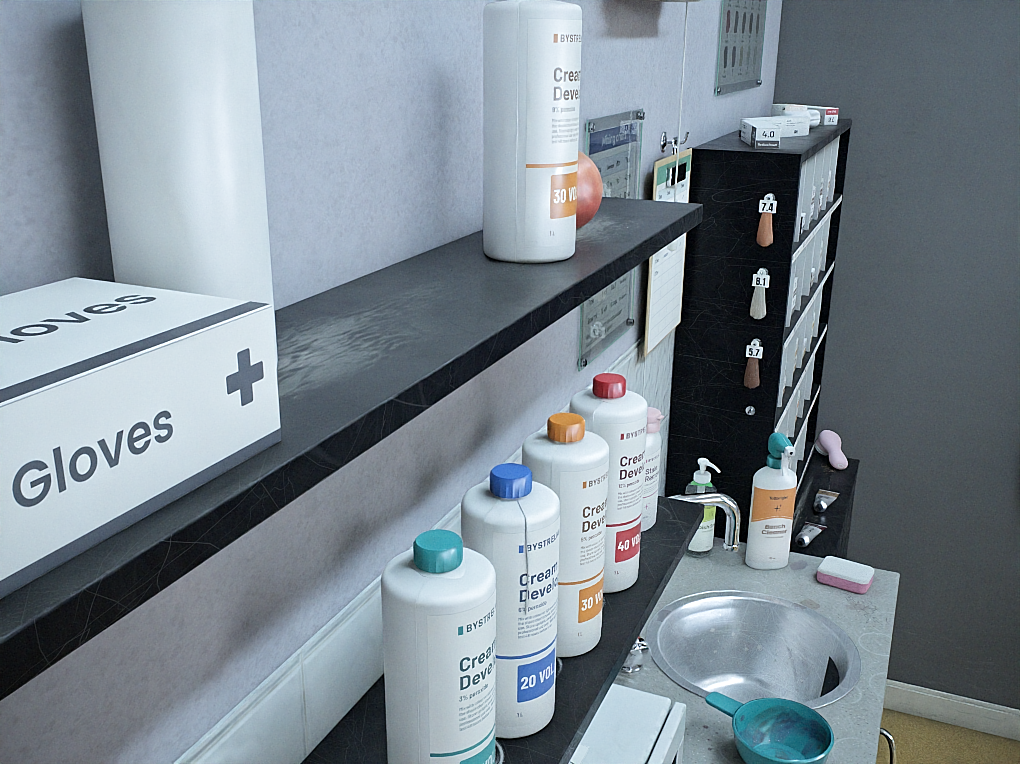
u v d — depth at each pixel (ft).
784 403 6.593
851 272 8.477
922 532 8.896
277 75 2.252
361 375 1.896
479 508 2.650
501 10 2.637
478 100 3.212
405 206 2.870
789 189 5.621
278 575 2.531
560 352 4.276
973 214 7.977
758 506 5.910
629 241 3.161
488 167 2.809
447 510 3.426
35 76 1.664
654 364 5.768
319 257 2.505
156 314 1.452
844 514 7.738
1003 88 7.638
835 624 5.469
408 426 3.074
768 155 5.612
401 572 2.323
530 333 2.371
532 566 2.653
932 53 7.756
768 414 6.057
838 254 8.475
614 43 4.374
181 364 1.352
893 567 9.095
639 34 4.688
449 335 2.154
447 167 3.077
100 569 1.203
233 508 1.404
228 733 2.403
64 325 1.393
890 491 8.900
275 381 1.550
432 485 3.289
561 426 3.019
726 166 5.720
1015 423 8.318
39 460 1.158
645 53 4.817
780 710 4.546
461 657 2.286
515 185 2.762
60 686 1.902
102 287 1.601
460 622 2.256
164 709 2.192
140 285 1.699
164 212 1.647
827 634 5.434
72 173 1.762
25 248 1.693
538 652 2.754
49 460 1.171
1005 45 7.550
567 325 4.312
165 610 2.150
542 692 2.811
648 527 4.030
